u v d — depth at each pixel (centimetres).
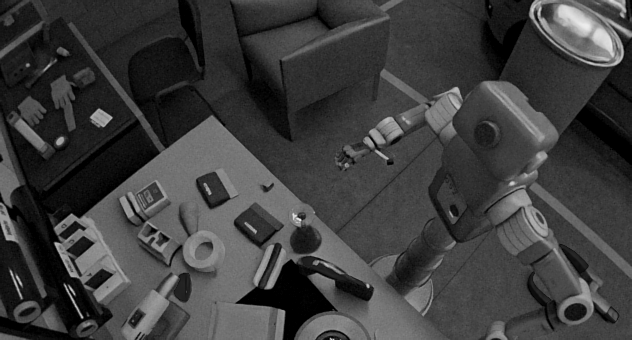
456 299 189.8
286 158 235.2
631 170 224.6
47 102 137.7
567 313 65.6
